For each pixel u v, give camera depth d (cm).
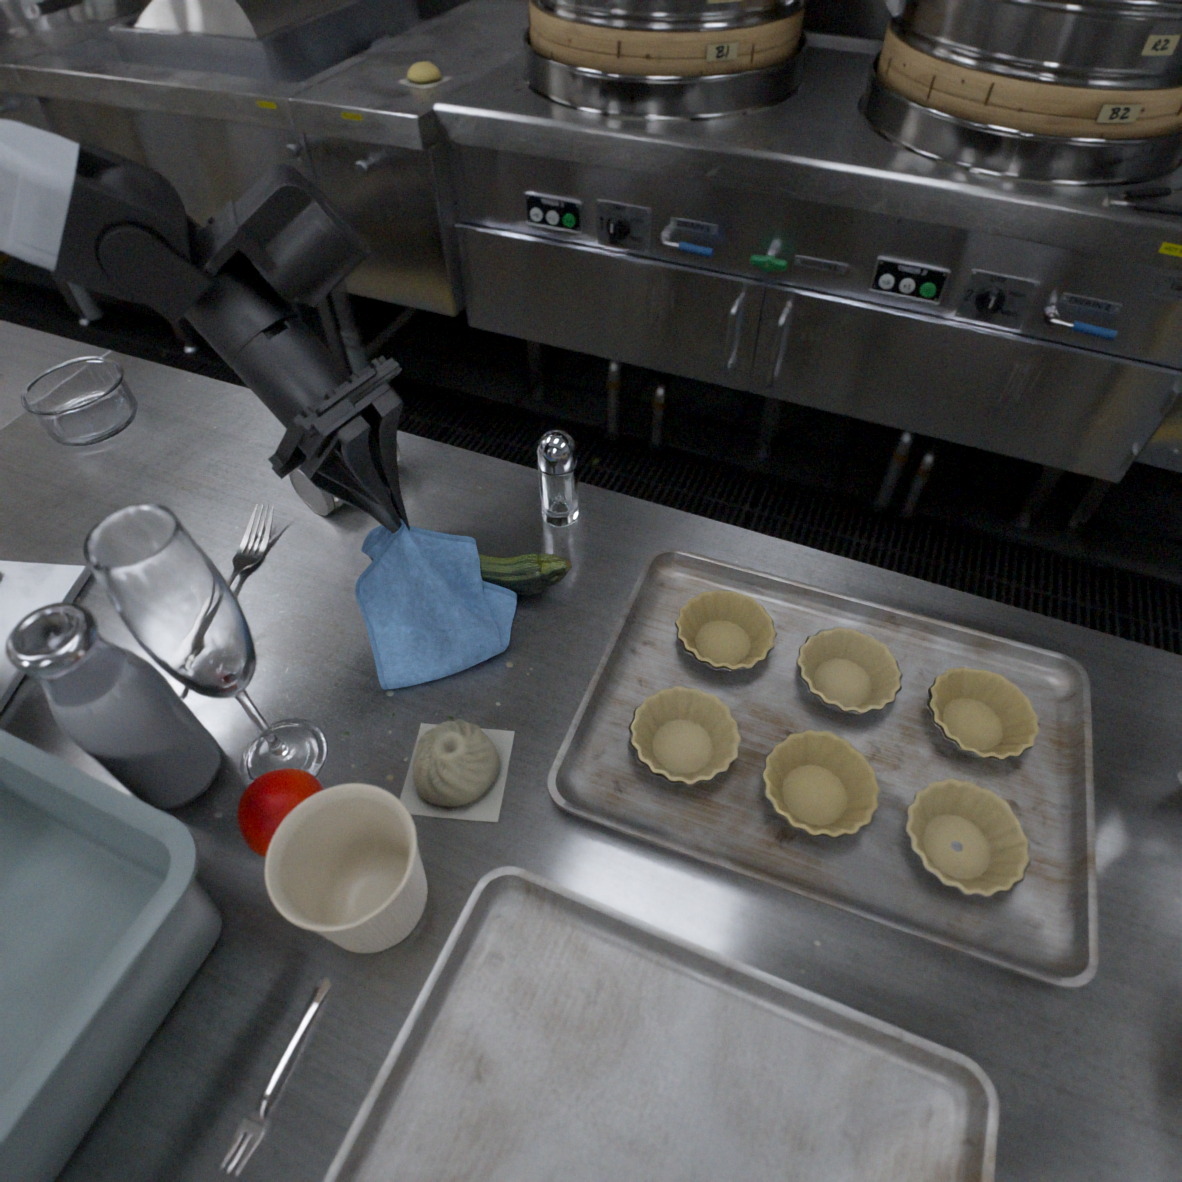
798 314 141.4
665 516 68.8
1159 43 102.9
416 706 56.2
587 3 125.5
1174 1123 39.0
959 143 118.2
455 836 49.8
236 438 76.5
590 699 54.2
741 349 151.5
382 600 60.5
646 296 151.3
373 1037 42.2
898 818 50.0
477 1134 39.0
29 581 62.8
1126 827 49.7
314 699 56.6
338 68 155.0
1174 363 122.5
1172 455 133.4
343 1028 42.5
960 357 134.9
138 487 71.9
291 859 41.5
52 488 71.9
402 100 141.4
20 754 42.6
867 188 120.4
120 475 73.0
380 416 48.5
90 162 41.7
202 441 76.2
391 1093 39.7
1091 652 58.9
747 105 135.1
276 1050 41.8
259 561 65.6
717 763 50.9
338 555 66.0
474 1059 41.2
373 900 46.4
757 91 134.2
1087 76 106.5
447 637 56.6
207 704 56.3
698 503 201.4
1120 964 44.3
